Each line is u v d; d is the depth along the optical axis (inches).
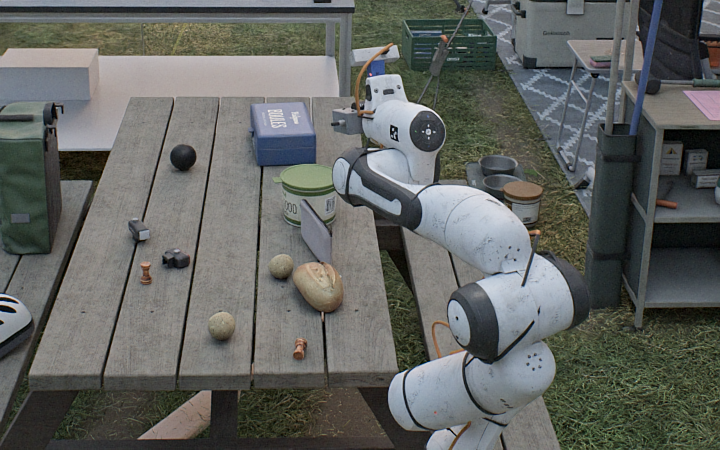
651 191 145.94
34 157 129.09
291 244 111.17
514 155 207.54
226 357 92.63
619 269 155.80
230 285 103.53
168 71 220.04
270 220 115.97
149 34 272.84
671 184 156.50
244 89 211.21
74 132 190.25
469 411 74.16
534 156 207.26
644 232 149.46
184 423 130.59
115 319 98.32
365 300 101.48
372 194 76.71
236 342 94.73
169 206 118.65
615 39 148.10
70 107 201.10
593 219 155.09
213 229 113.89
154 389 90.67
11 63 204.02
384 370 91.34
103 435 129.64
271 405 134.64
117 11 174.99
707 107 148.37
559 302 67.78
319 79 217.08
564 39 250.97
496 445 101.47
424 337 118.47
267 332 96.26
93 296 101.36
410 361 144.74
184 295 101.76
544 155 207.89
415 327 151.90
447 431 80.65
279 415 133.54
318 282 98.93
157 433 128.48
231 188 123.01
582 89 241.07
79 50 211.61
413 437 101.13
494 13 294.52
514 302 66.86
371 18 288.29
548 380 68.82
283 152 128.24
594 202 154.87
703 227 165.09
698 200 151.82
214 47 264.69
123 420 132.34
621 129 153.82
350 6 176.77
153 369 90.90
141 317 98.18
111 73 218.43
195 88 211.29
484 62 251.32
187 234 112.81
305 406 135.50
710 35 188.90
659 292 153.35
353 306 100.48
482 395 71.32
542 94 237.74
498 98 235.50
